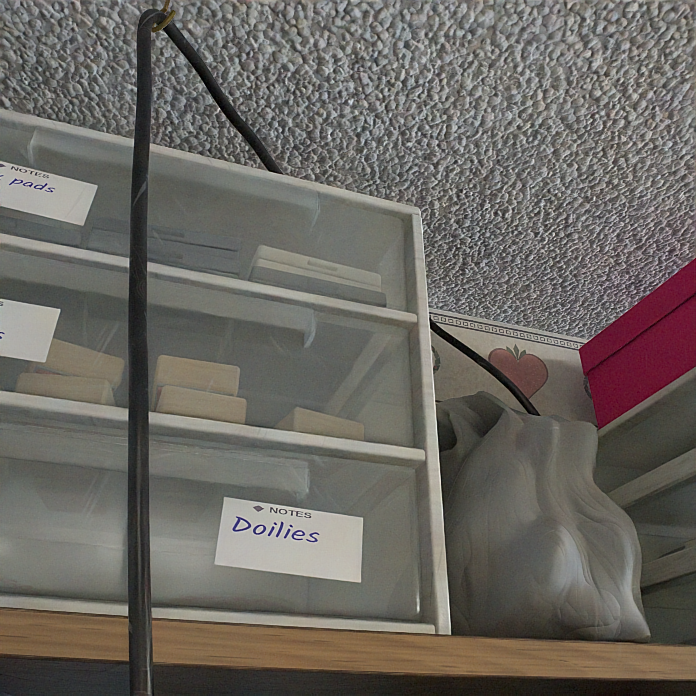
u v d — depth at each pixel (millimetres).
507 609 358
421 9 480
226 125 571
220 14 483
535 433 431
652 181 624
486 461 440
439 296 785
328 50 509
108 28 492
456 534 394
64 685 364
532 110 556
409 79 531
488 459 440
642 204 651
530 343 827
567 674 320
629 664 333
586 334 855
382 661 295
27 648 255
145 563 264
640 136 578
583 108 554
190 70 524
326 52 510
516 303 797
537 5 476
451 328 798
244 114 561
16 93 541
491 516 391
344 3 476
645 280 756
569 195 641
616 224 676
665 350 651
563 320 828
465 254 719
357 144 589
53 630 261
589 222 674
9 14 481
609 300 790
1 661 262
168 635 273
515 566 367
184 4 477
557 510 405
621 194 640
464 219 672
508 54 511
